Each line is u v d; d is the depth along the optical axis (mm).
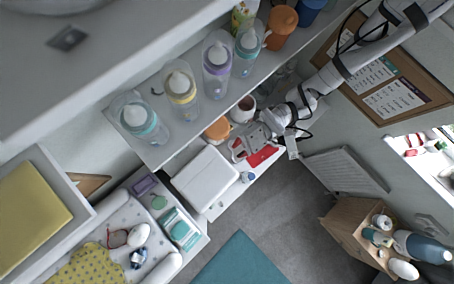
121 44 135
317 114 1105
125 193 839
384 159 1113
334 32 833
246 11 432
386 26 515
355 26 760
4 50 127
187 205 1123
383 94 854
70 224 355
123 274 797
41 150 379
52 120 127
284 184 1857
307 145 1658
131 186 852
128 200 862
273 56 519
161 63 469
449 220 1050
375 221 1265
